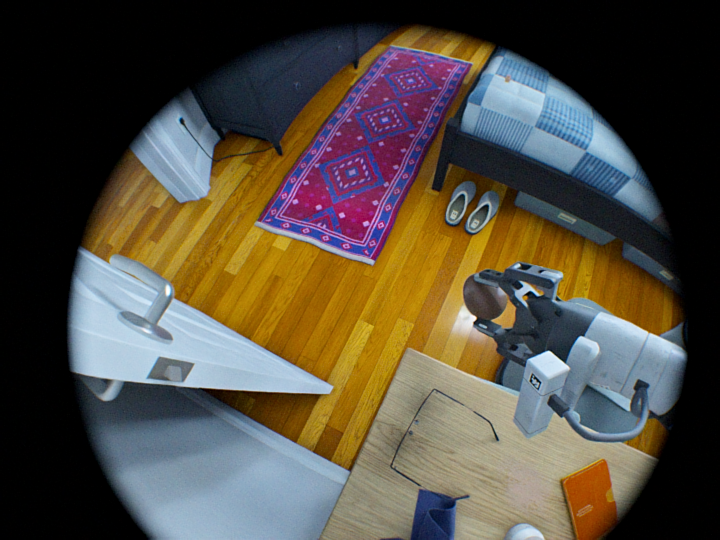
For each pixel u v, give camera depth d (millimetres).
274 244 1353
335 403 1159
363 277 1301
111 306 273
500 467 406
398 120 1551
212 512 472
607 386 247
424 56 1743
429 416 428
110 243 1393
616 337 233
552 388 212
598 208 1056
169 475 506
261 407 1159
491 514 389
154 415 724
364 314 1255
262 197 1428
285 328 1244
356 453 1109
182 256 1350
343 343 1223
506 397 433
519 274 298
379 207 1388
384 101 1599
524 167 1069
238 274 1316
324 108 1600
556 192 1100
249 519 513
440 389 438
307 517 631
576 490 388
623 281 1281
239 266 1327
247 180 1462
